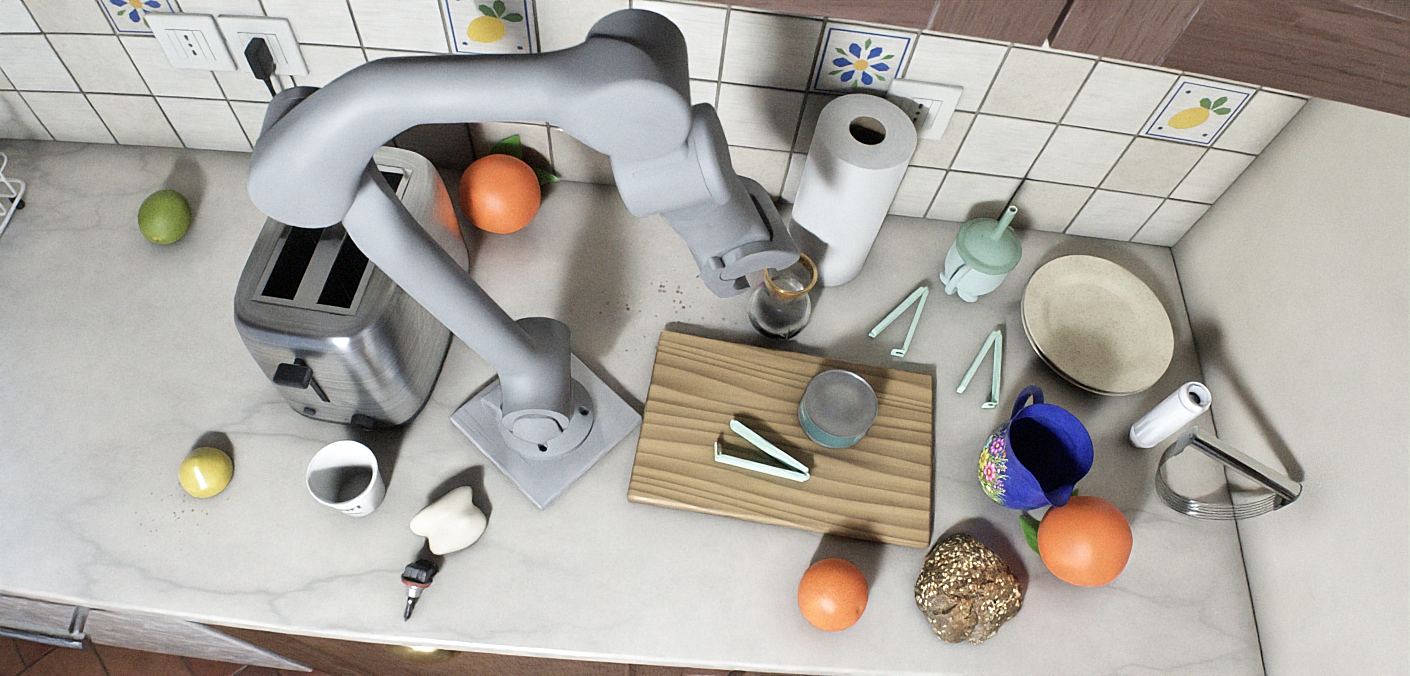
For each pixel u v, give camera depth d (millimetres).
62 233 978
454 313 671
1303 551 852
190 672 1555
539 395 785
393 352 803
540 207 1072
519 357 758
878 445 946
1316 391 858
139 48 897
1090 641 880
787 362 985
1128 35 450
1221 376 1029
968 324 1058
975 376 1023
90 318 928
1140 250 1151
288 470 873
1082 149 995
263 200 502
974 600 852
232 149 1058
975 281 1031
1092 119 949
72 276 951
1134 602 906
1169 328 1057
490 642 815
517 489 892
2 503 814
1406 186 748
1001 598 861
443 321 682
